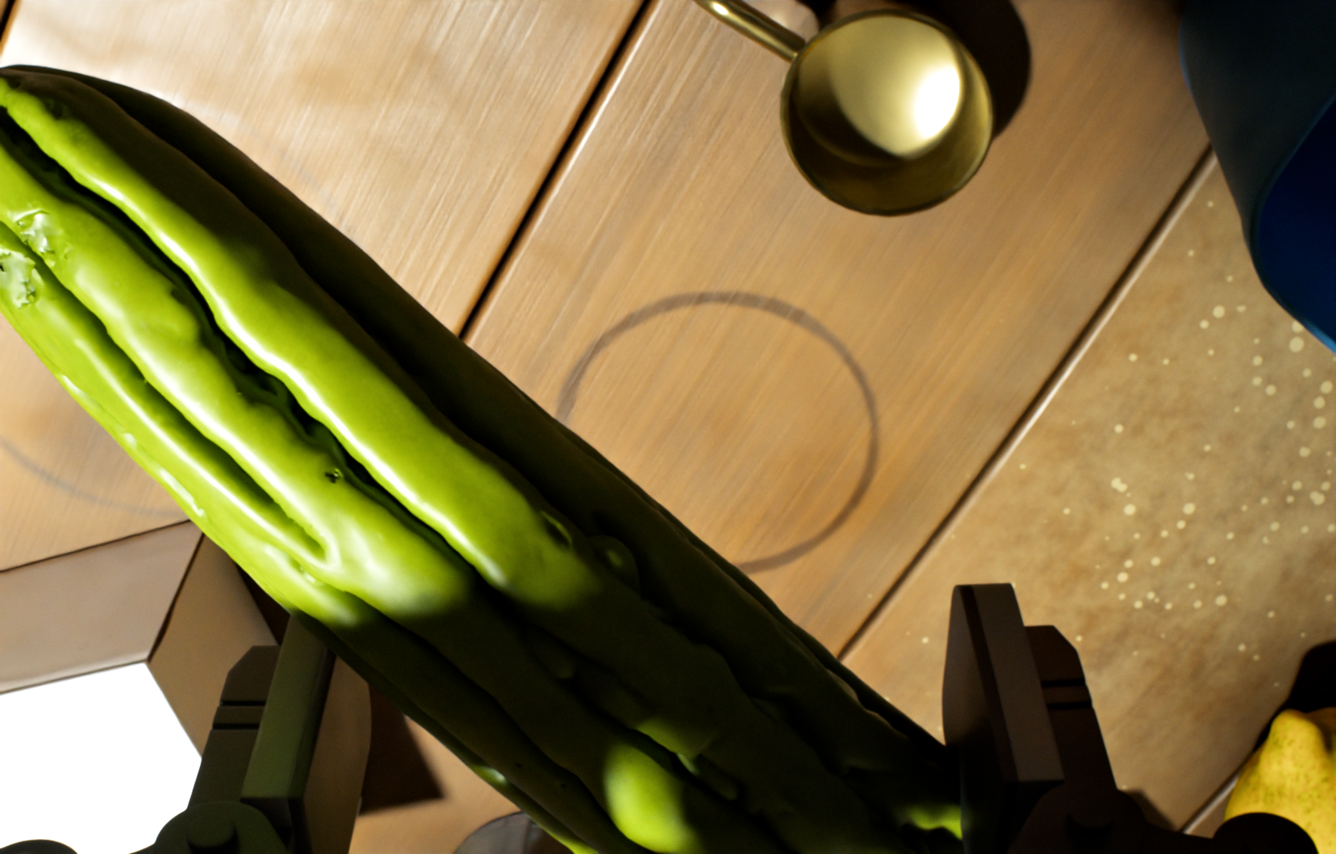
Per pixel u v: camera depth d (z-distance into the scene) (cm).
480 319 41.1
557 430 18.1
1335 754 38.1
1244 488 39.1
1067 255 36.9
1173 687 42.8
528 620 17.4
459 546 17.2
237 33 38.2
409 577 17.3
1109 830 15.0
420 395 17.3
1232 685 42.3
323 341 17.1
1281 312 36.3
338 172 39.6
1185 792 44.6
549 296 40.3
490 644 17.4
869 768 18.1
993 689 17.2
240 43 38.3
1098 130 35.1
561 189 38.8
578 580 17.2
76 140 17.1
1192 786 44.4
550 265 39.9
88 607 44.1
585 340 40.8
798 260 38.5
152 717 41.3
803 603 43.6
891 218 37.4
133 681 40.8
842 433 40.7
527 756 17.9
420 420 17.2
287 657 19.4
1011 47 34.6
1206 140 34.6
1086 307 37.5
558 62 37.1
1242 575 40.4
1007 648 17.7
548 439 17.7
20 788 43.7
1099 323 37.7
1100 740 16.8
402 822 50.6
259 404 17.2
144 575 44.3
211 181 17.4
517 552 17.2
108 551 46.3
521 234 39.8
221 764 18.6
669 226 38.7
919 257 37.8
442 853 51.0
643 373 40.9
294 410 17.5
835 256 38.2
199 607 43.8
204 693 42.8
